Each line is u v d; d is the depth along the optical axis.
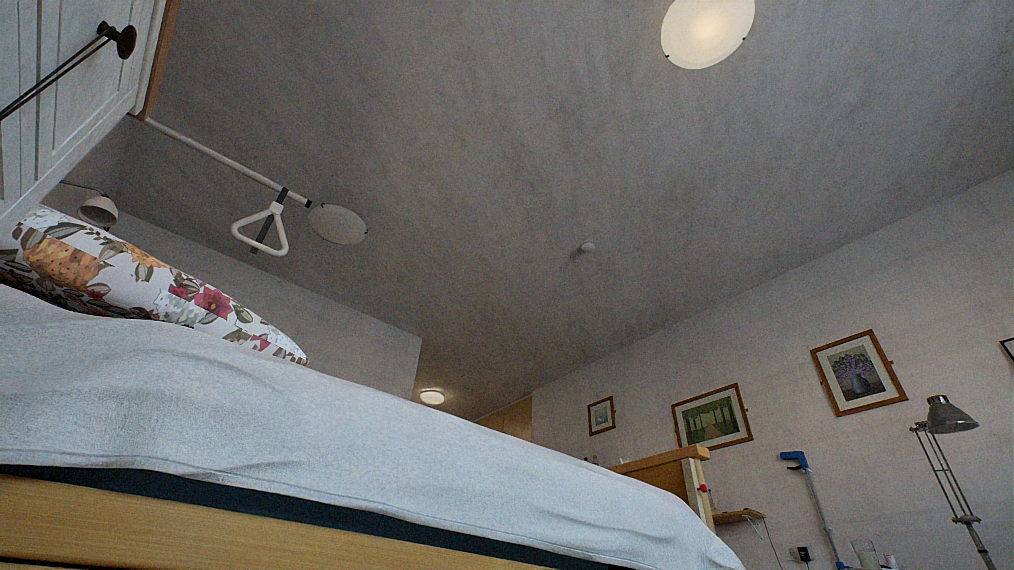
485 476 0.945
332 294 3.988
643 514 1.215
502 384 5.182
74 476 0.632
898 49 2.241
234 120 2.697
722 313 3.783
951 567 2.255
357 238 3.320
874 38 2.207
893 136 2.597
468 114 2.595
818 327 3.166
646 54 2.300
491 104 2.542
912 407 2.609
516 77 2.418
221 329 0.841
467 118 2.615
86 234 0.771
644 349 4.255
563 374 4.935
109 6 0.504
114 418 0.624
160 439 0.632
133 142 2.853
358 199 3.126
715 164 2.784
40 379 0.618
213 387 0.710
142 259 0.814
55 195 2.292
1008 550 2.147
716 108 2.506
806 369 3.112
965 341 2.558
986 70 2.305
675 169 2.823
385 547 0.792
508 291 3.846
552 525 1.001
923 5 2.095
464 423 1.025
